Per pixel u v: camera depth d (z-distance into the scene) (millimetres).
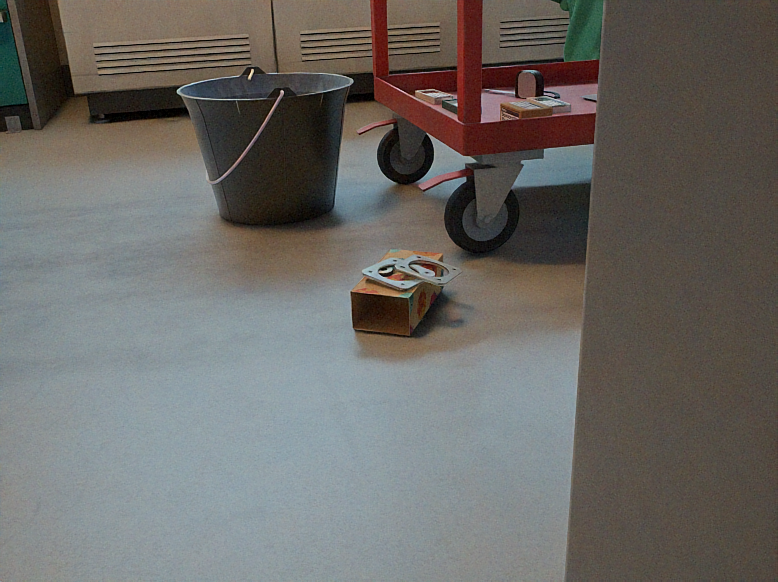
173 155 2013
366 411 839
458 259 1247
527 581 603
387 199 1572
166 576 623
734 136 59
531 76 1530
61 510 705
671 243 69
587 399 89
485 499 696
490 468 738
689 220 66
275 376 918
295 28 2455
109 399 883
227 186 1426
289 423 823
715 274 63
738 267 60
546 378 889
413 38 2554
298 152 1384
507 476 725
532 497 696
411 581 608
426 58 2590
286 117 1342
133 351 992
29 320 1092
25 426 838
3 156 2080
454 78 1671
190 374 930
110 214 1550
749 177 58
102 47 2341
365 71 2558
